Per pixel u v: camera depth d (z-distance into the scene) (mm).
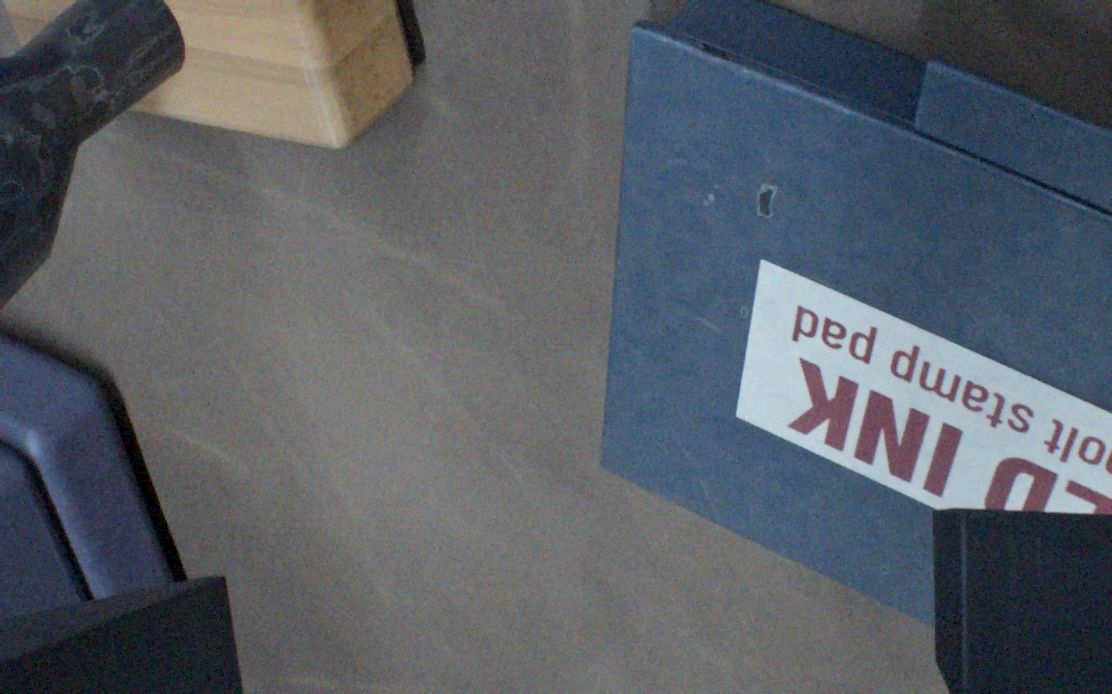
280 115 229
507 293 267
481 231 261
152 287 329
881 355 204
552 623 328
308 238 288
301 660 408
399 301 285
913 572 228
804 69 191
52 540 355
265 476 354
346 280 290
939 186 183
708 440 234
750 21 197
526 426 289
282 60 221
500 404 289
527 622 333
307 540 363
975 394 200
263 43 221
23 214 201
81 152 311
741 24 197
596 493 290
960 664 96
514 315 270
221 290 315
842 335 206
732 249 207
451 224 264
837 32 196
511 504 308
